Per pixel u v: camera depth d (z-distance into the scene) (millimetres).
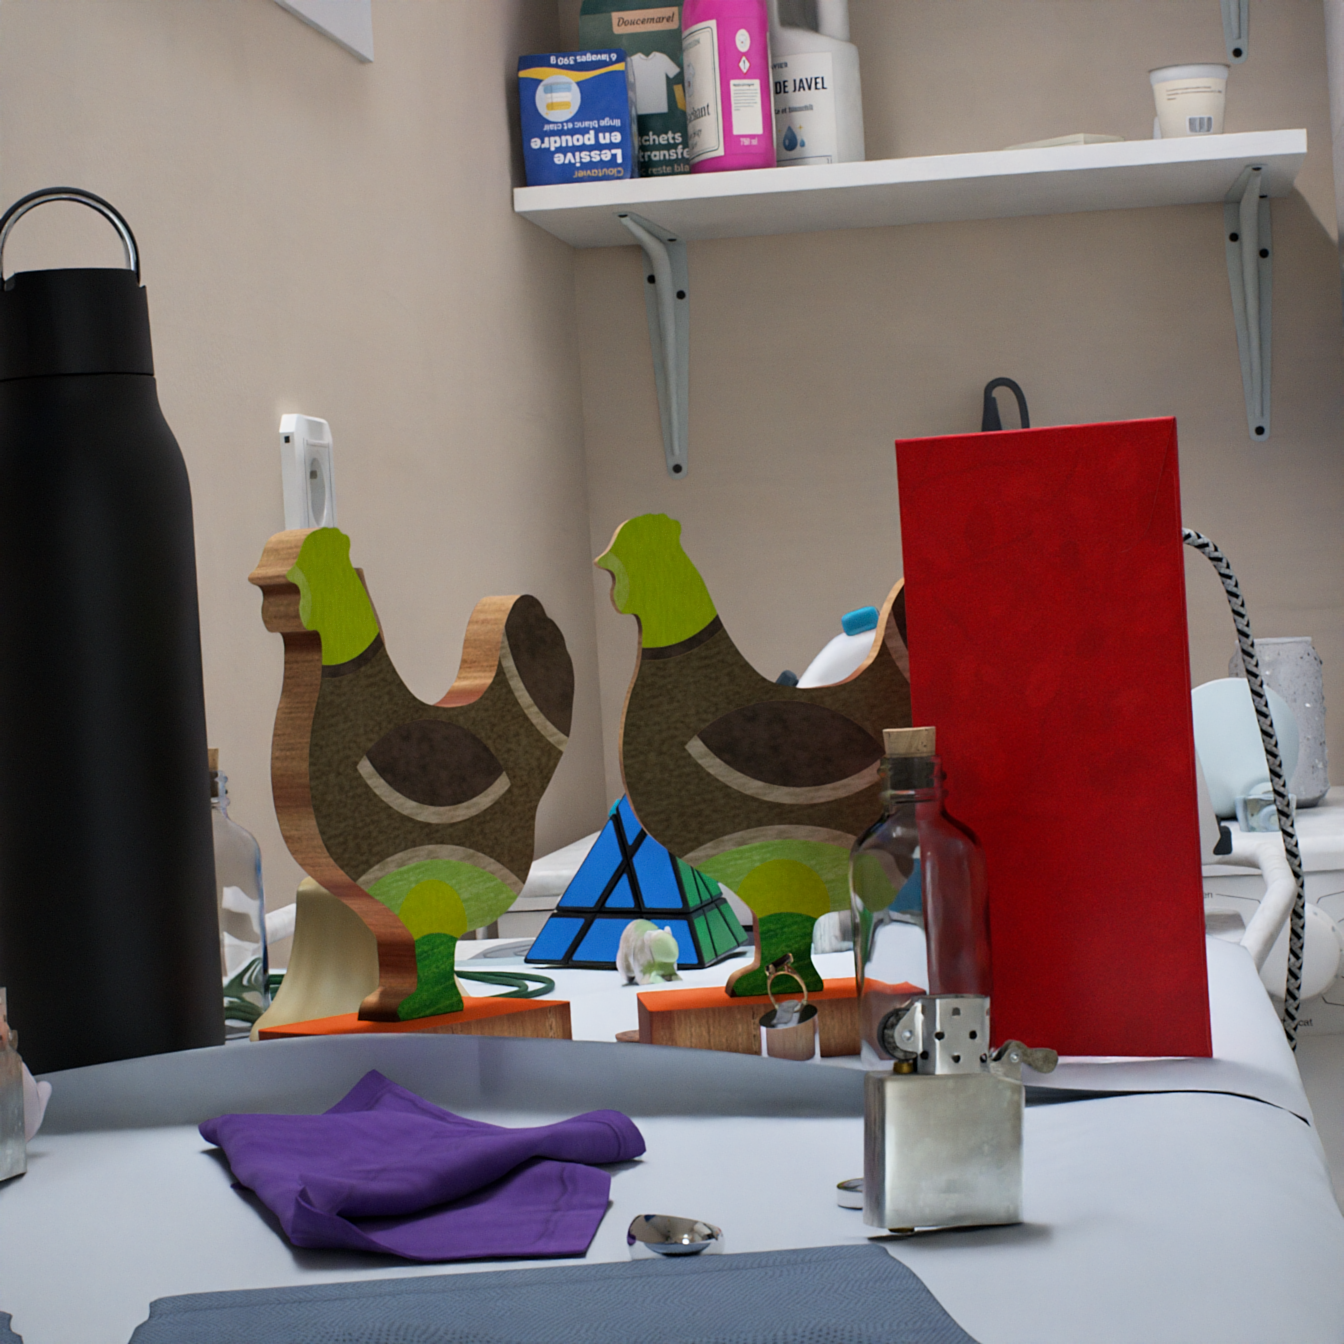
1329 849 2208
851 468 2921
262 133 1879
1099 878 1009
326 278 2013
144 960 1063
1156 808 999
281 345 1895
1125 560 1000
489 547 2479
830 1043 1062
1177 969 998
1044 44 2891
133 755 1062
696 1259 734
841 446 2922
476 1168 827
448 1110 971
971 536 1023
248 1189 876
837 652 1543
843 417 2921
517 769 1100
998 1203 759
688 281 2932
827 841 1081
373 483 2108
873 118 2911
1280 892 1473
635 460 2944
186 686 1078
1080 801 1010
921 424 2912
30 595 1059
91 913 1059
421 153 2315
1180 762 995
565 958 1372
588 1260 752
